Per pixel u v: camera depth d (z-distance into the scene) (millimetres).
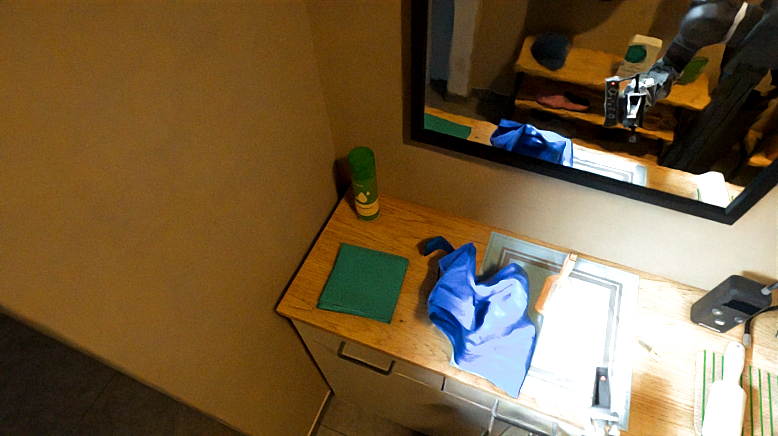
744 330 872
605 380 656
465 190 953
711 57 550
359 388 1285
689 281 924
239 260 763
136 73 462
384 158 967
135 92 468
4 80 351
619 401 791
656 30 548
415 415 1302
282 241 896
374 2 673
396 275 925
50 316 451
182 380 707
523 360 814
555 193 860
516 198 914
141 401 1635
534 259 963
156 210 546
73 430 1576
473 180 918
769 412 779
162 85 498
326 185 1024
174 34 493
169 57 496
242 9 585
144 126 492
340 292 900
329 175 1023
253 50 631
